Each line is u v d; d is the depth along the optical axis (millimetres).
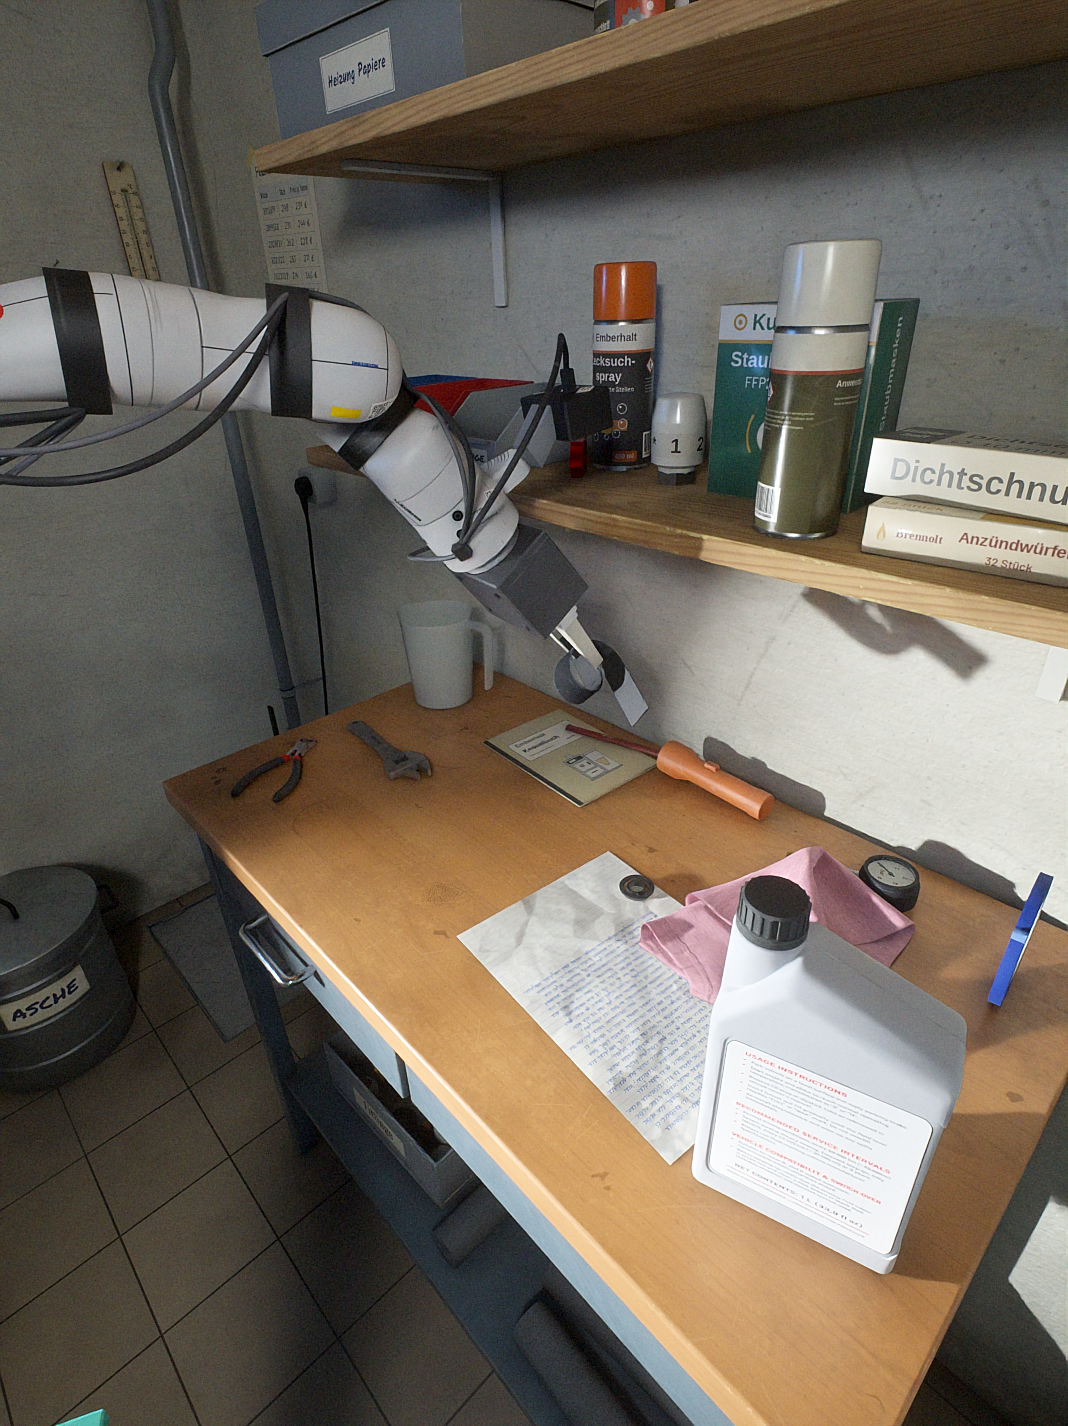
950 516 504
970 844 808
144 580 1748
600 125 701
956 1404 1090
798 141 689
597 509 687
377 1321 1202
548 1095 617
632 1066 637
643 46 503
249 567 1910
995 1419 1074
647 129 726
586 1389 903
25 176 1376
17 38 1310
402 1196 1157
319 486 1496
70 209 1435
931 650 765
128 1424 1102
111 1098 1558
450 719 1171
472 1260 1077
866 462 634
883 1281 495
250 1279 1260
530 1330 958
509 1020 682
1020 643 703
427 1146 1211
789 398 543
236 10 1213
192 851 2066
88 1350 1182
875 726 841
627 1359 937
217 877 1103
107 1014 1627
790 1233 522
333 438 555
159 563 1758
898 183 645
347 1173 1408
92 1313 1225
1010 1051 638
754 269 759
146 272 1540
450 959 747
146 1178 1412
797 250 505
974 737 765
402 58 694
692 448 736
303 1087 1323
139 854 1963
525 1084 627
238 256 1479
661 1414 923
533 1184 561
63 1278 1271
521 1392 946
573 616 662
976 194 609
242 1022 1718
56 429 429
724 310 651
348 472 968
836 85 590
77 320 404
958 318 648
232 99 1308
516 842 903
